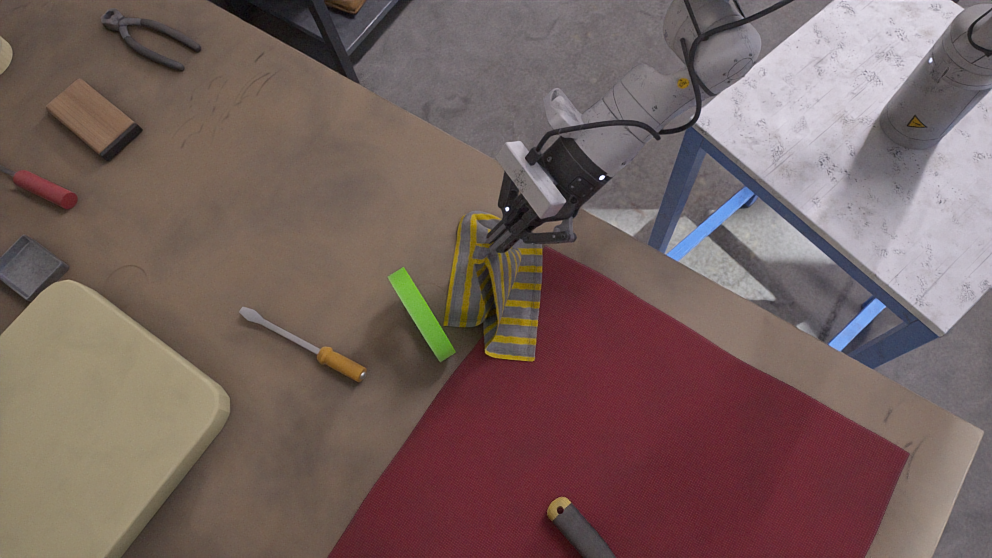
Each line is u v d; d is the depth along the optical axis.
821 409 0.850
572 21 2.173
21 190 1.054
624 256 0.947
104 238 1.012
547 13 2.192
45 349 0.907
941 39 0.834
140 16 1.174
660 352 0.891
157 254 0.996
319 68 1.106
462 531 0.824
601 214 1.909
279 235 0.995
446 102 2.086
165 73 1.123
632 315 0.912
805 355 0.879
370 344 0.922
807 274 1.803
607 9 2.183
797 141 0.983
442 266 0.959
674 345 0.893
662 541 0.805
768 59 1.040
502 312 0.875
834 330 1.742
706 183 1.924
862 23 1.054
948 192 0.937
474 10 2.217
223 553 0.833
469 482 0.845
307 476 0.861
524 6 2.209
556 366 0.893
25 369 0.898
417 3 2.243
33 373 0.896
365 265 0.967
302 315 0.945
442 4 2.235
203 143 1.065
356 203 1.007
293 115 1.074
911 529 0.794
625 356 0.892
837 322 1.749
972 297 0.880
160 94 1.107
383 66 2.154
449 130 2.047
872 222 0.928
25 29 1.180
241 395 0.907
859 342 1.726
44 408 0.876
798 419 0.848
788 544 0.795
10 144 1.088
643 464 0.840
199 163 1.051
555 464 0.847
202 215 1.016
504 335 0.912
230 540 0.838
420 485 0.847
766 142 0.985
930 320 0.872
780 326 0.895
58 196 1.013
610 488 0.832
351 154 1.040
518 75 2.107
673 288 0.925
